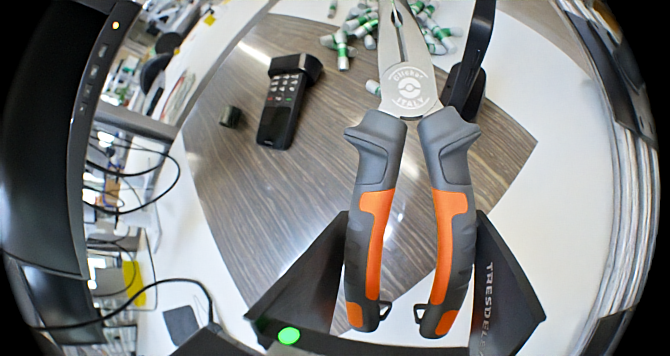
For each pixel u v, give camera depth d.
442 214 0.079
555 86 0.111
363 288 0.095
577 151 0.097
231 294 0.274
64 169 0.090
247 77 0.345
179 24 1.827
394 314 0.168
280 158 0.262
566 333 0.061
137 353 0.926
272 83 0.259
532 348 0.083
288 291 0.057
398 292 0.169
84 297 0.255
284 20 0.338
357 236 0.093
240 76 0.359
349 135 0.089
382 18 0.077
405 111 0.082
